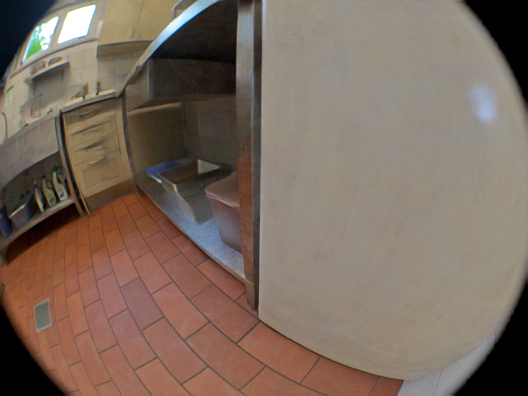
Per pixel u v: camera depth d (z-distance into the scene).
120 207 1.107
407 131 0.103
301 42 0.126
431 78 0.067
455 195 0.083
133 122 1.101
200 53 0.463
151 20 0.860
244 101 0.246
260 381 0.295
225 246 0.573
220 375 0.308
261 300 0.370
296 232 0.224
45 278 0.337
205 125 1.309
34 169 0.617
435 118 0.080
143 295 0.531
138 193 1.236
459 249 0.084
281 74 0.156
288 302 0.301
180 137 1.507
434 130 0.084
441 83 0.062
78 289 0.423
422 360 0.106
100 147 0.943
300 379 0.293
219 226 0.548
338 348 0.259
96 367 0.152
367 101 0.116
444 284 0.098
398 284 0.144
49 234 0.647
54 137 0.545
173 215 0.721
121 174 1.156
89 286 0.469
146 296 0.531
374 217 0.149
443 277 0.099
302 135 0.171
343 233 0.179
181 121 1.379
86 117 0.758
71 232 0.750
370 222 0.153
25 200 0.465
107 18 0.487
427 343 0.107
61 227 0.761
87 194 0.932
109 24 0.556
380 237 0.150
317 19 0.102
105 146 0.977
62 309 0.273
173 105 1.328
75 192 0.824
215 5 0.166
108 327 0.342
